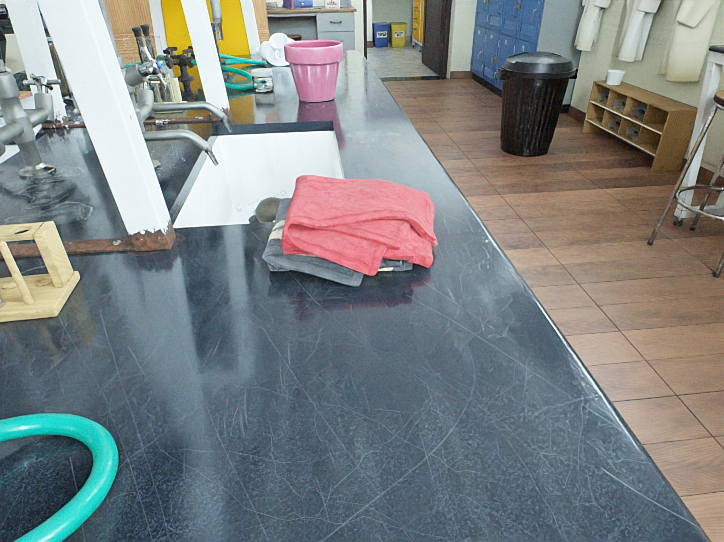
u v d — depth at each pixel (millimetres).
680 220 2346
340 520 288
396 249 495
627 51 3144
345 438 338
